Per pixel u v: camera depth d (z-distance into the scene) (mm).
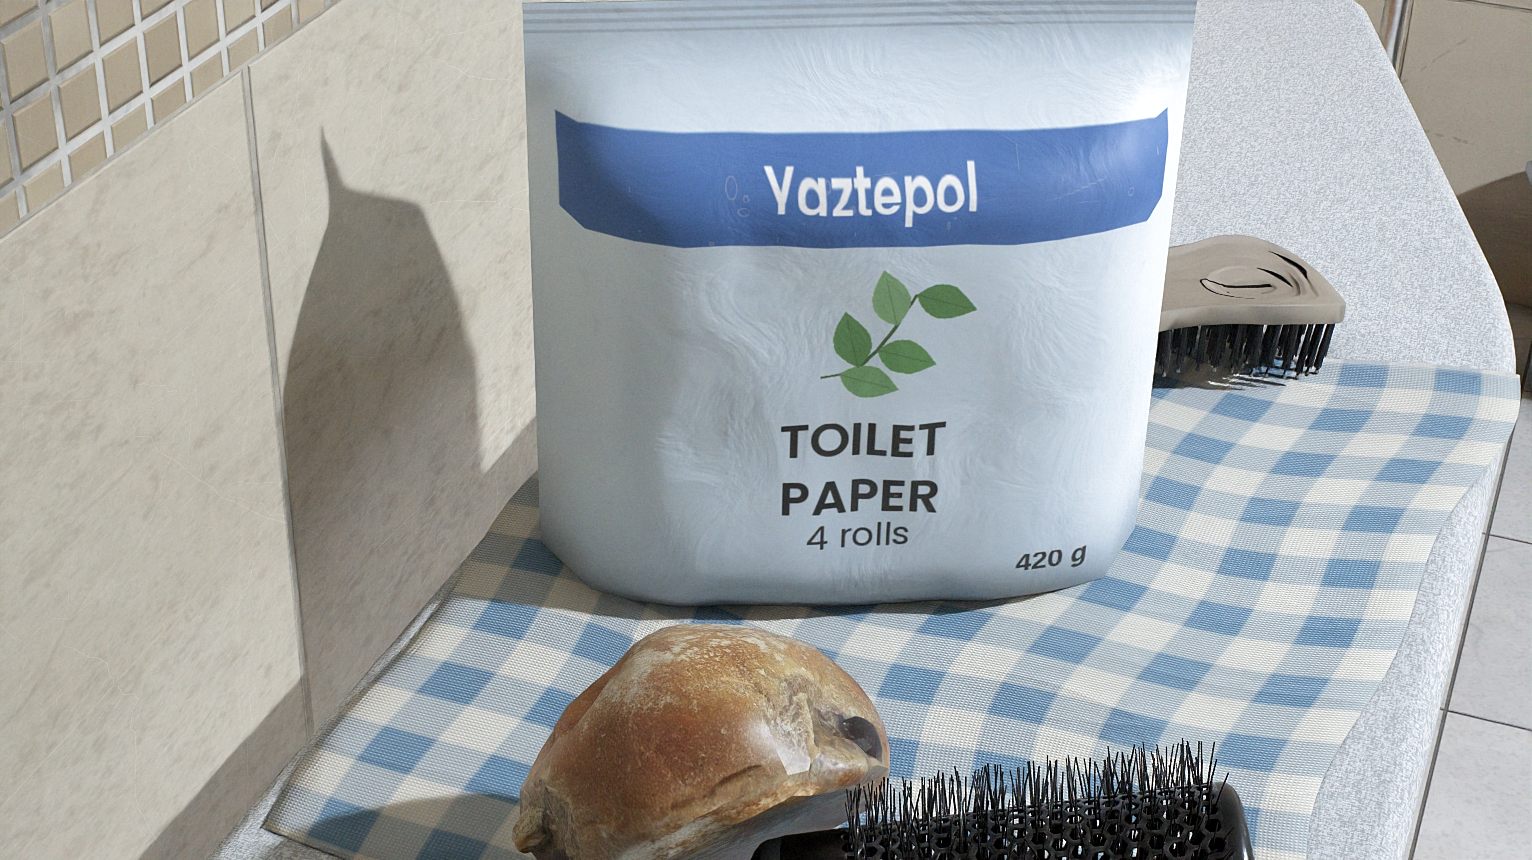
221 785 814
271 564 815
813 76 766
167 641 762
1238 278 964
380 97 820
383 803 738
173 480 745
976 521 804
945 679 796
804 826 676
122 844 761
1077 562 824
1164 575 848
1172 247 969
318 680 866
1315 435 929
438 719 773
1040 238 752
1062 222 751
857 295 756
